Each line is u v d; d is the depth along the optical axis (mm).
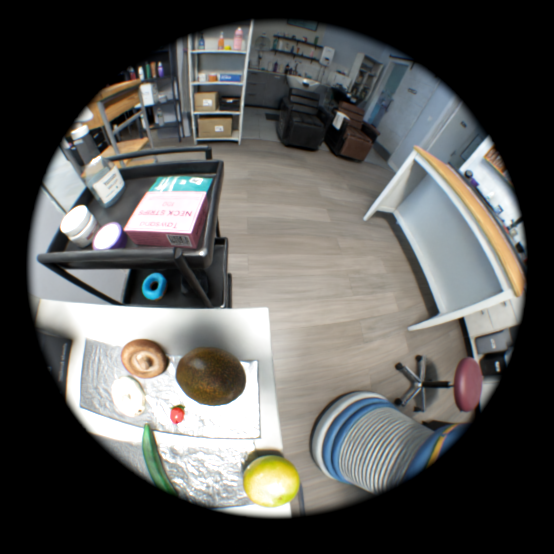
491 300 546
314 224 1490
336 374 947
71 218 197
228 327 243
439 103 1383
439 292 1121
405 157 2409
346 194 1839
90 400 134
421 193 1204
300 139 1952
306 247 1353
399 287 1362
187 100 1412
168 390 182
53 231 376
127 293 475
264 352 236
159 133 1799
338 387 908
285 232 1384
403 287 1372
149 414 157
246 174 1668
